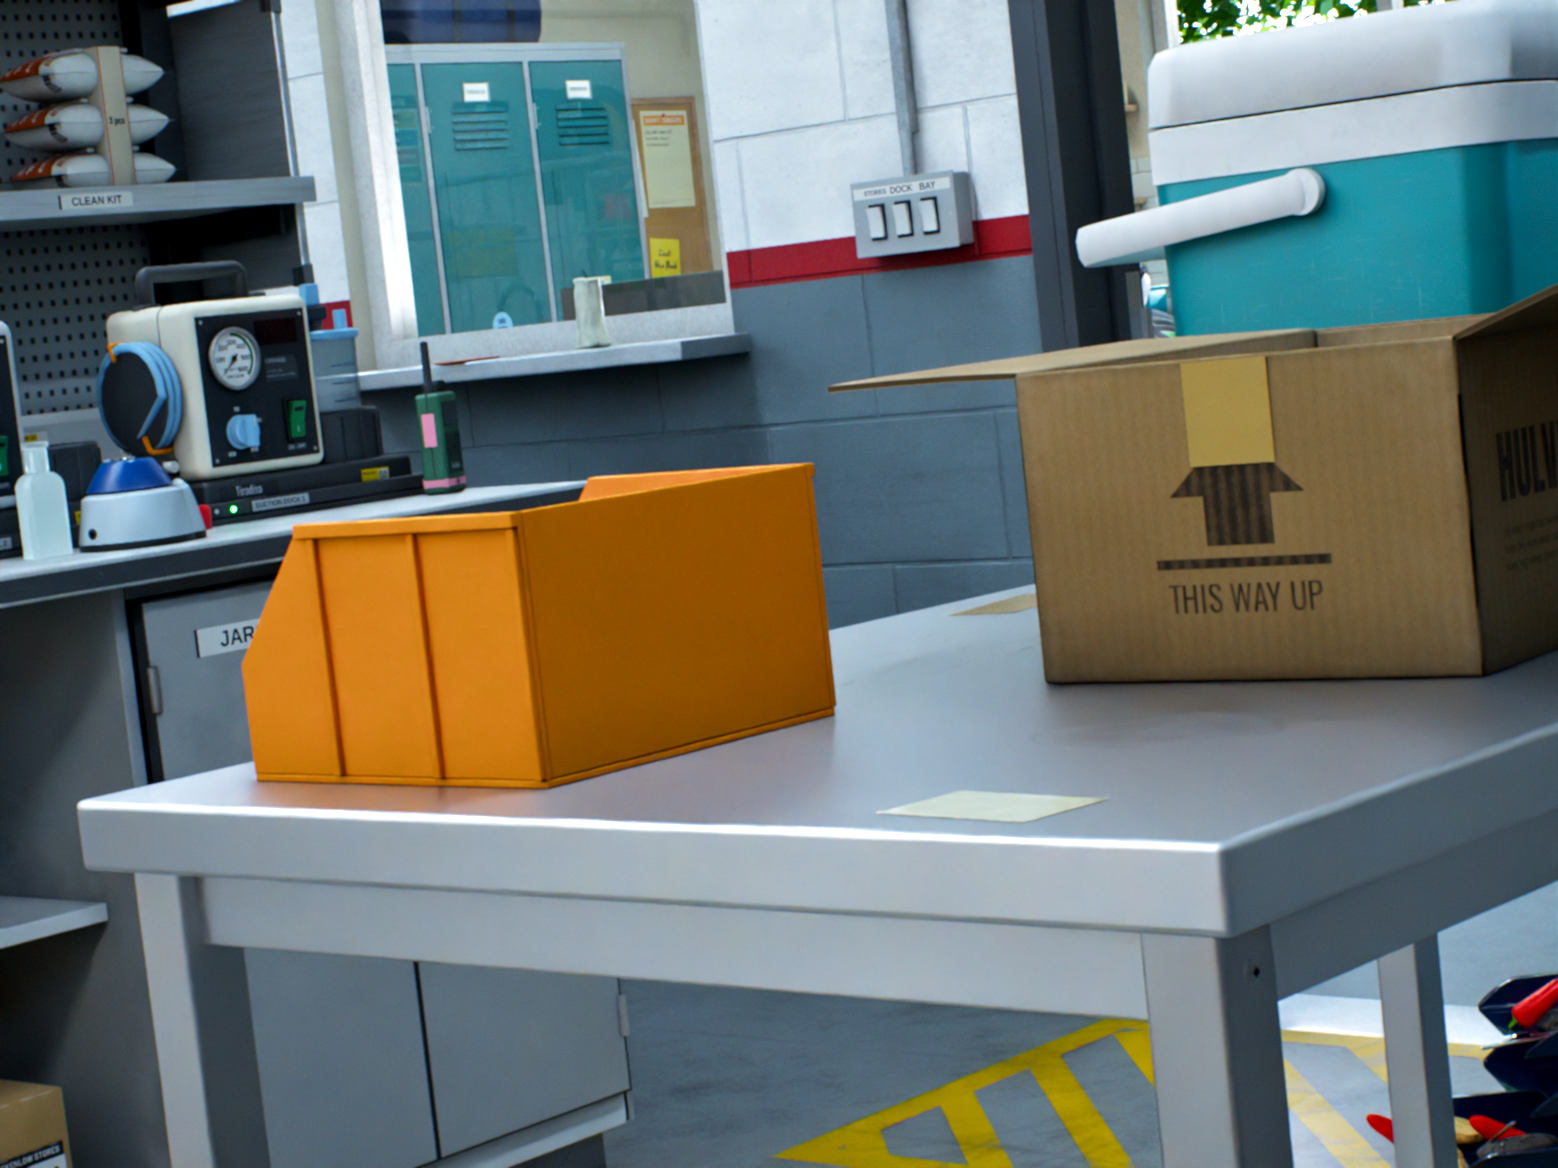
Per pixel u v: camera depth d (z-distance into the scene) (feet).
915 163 15.472
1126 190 15.299
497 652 4.684
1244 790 3.984
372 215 18.370
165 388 12.190
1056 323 15.049
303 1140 11.602
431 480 12.796
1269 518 4.940
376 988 11.880
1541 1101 12.265
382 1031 11.897
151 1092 11.339
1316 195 6.326
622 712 4.771
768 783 4.478
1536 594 4.909
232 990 5.114
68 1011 11.607
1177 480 5.031
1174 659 5.077
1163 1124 3.821
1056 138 14.903
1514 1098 12.269
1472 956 15.741
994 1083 14.260
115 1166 11.546
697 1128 14.036
